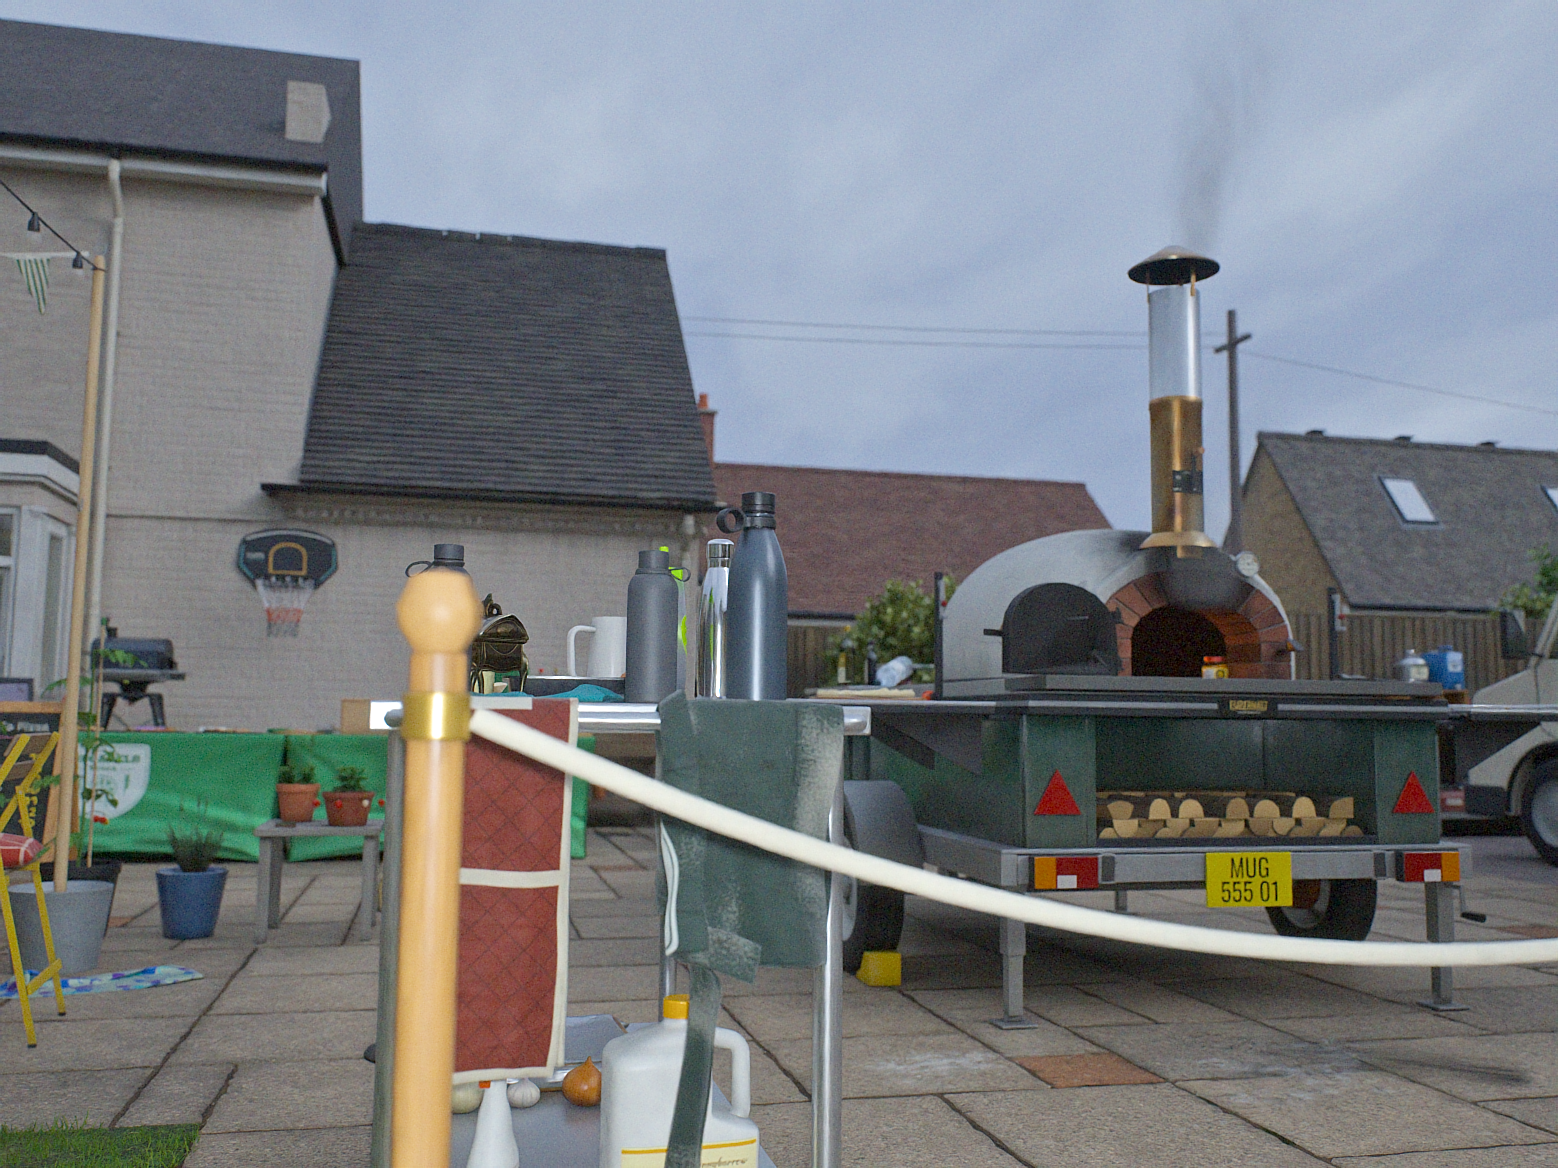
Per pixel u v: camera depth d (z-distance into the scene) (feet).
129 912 19.647
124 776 26.032
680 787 5.046
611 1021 8.765
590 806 36.631
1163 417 14.854
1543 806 28.797
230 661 35.027
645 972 15.473
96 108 37.218
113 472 34.725
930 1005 13.858
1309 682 13.610
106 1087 10.474
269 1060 11.351
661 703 5.200
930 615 35.118
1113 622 14.086
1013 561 15.565
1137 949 17.438
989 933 18.618
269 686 35.187
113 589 34.547
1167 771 15.581
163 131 36.351
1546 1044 12.465
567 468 37.409
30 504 30.779
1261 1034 12.724
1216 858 13.313
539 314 43.612
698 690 6.873
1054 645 13.414
